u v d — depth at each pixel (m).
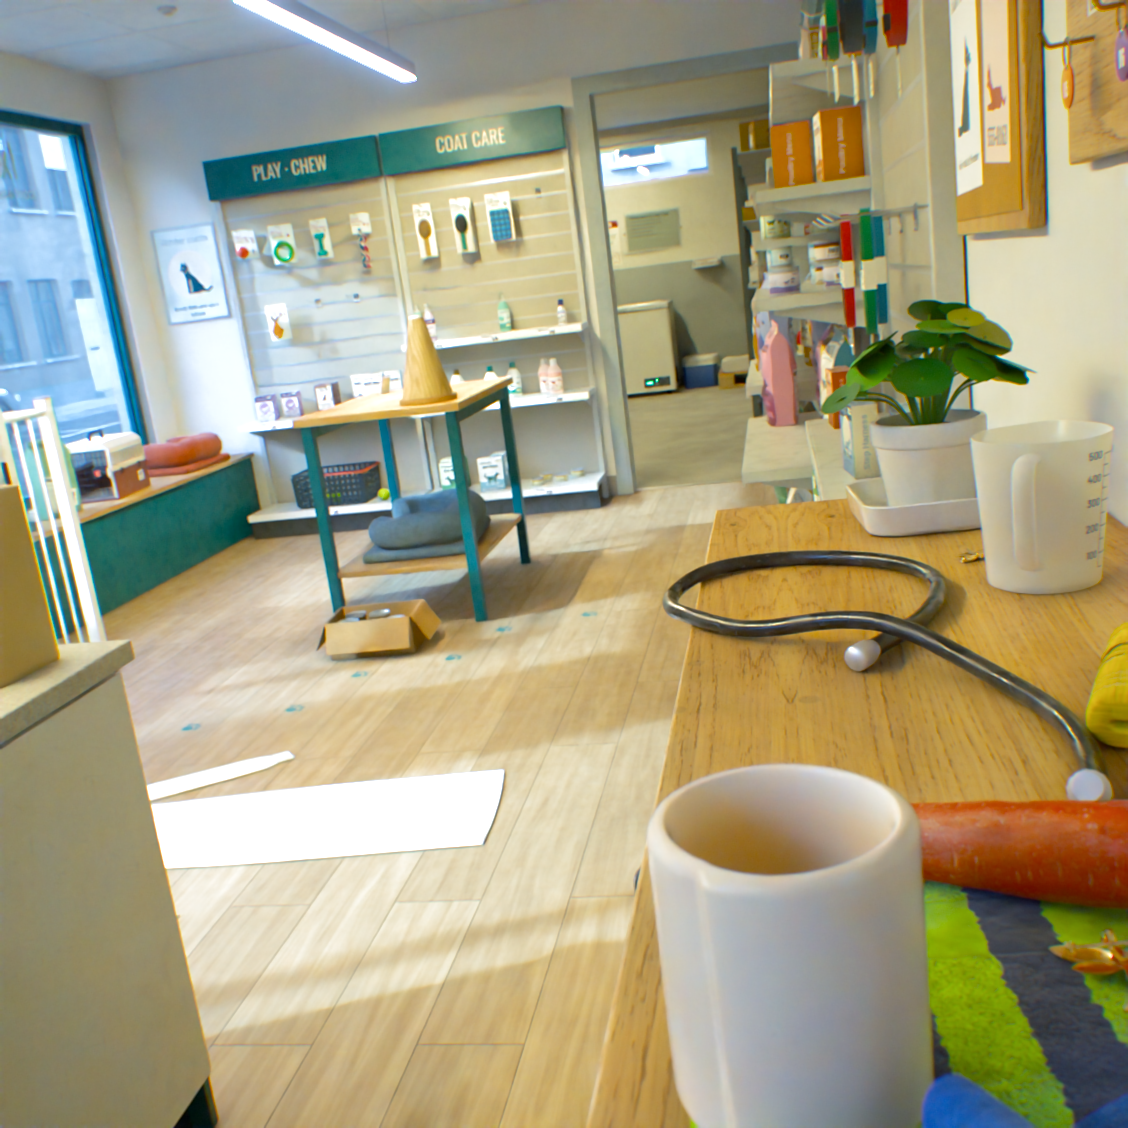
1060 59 1.107
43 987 1.385
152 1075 1.592
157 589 5.573
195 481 6.081
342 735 3.347
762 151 7.228
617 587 4.548
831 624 0.777
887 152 2.462
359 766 3.105
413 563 4.381
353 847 2.630
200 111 6.281
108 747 1.551
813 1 3.375
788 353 3.470
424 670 3.838
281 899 2.449
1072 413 1.169
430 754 3.124
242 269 6.444
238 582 5.497
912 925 0.327
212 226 6.417
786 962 0.312
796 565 1.009
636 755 2.945
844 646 0.790
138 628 4.876
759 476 2.853
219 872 2.606
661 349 11.100
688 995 0.338
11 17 4.922
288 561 5.824
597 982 2.019
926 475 1.064
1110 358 1.020
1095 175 1.021
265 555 6.046
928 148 1.691
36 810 1.397
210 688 3.941
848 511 1.187
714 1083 0.339
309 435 4.249
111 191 6.286
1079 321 1.114
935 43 1.654
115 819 1.554
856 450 2.006
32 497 3.748
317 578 5.368
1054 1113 0.348
